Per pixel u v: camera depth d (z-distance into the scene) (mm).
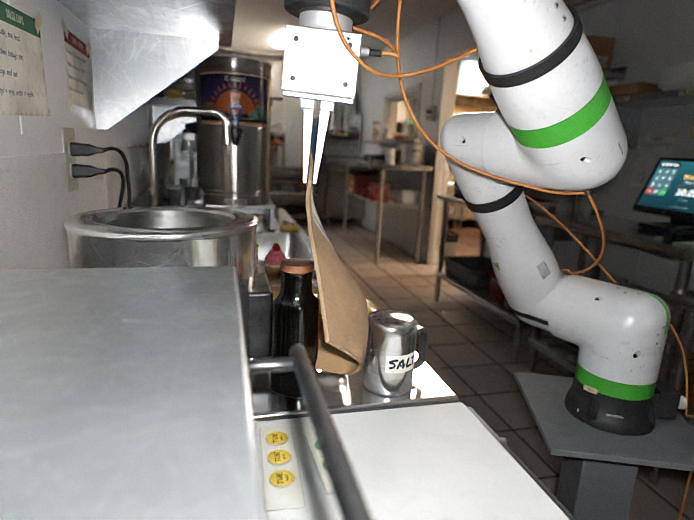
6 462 185
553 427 877
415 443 548
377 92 6680
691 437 866
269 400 624
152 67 1068
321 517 432
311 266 611
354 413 603
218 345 298
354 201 7198
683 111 2260
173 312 351
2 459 186
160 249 551
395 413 608
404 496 464
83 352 280
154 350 287
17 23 654
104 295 381
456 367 2738
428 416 604
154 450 196
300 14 546
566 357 2455
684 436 868
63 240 835
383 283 4353
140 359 275
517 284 946
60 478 177
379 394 652
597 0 2736
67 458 188
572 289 925
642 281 2490
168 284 417
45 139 760
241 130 1586
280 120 7294
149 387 245
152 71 1070
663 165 2214
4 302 355
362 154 7422
